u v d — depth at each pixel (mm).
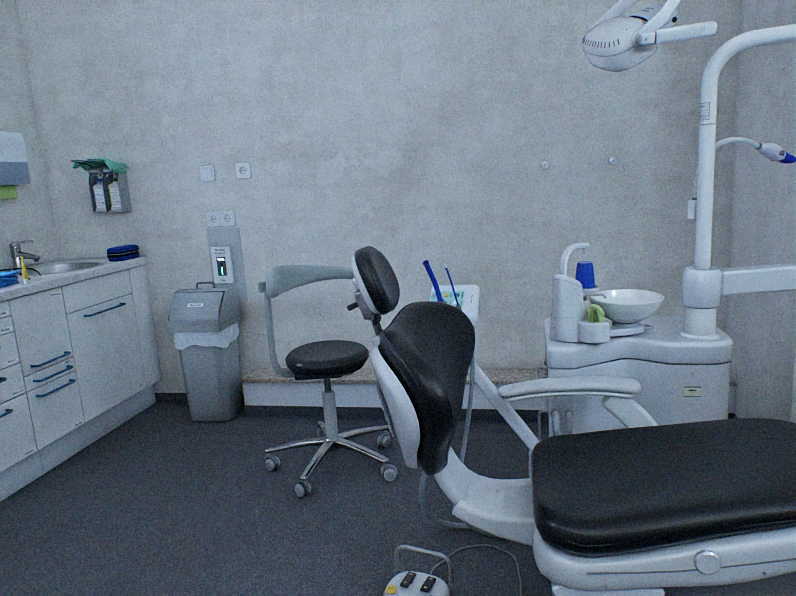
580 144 2876
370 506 2335
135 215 3394
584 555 1328
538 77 2850
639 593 1311
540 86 2856
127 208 3351
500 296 3098
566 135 2879
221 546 2136
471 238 3065
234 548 2120
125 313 3265
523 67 2853
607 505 1387
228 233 3303
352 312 3268
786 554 1240
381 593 1846
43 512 2440
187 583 1949
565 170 2912
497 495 1599
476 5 2837
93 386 3015
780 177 2261
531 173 2945
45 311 2725
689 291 1915
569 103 2848
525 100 2882
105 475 2725
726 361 1908
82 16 3213
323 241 3216
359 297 1515
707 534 1260
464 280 3116
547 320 2287
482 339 3162
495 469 2561
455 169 3009
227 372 3231
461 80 2918
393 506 2325
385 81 2986
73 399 2882
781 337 2280
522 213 2992
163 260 3418
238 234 3293
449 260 3109
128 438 3116
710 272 1878
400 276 3176
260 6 3026
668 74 2744
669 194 2847
